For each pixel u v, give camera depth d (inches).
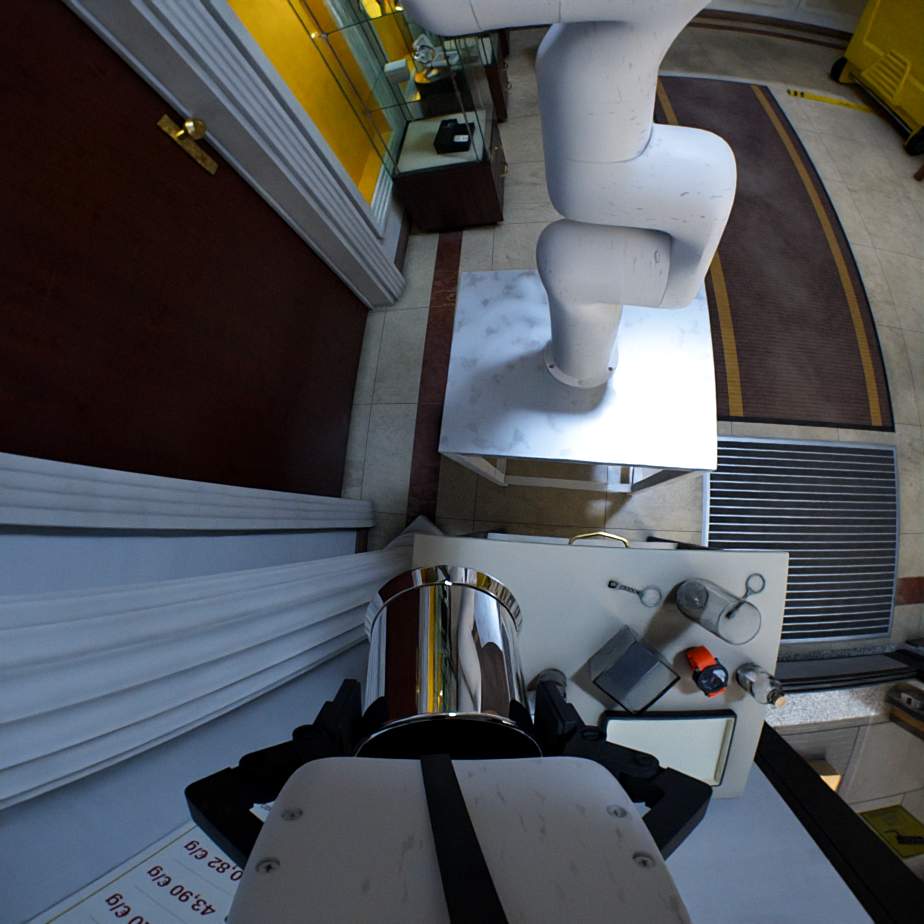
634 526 48.46
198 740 19.65
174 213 26.03
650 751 17.12
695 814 3.11
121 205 21.06
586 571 20.04
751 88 52.69
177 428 30.30
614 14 4.33
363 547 55.71
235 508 30.82
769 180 49.62
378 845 2.44
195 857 9.96
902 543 37.46
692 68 57.06
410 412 58.56
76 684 8.69
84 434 21.81
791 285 46.87
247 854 2.50
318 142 34.85
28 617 8.84
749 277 48.80
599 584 19.76
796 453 43.95
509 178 61.86
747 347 47.69
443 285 60.93
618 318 17.59
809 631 39.71
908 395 39.76
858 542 39.61
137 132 19.86
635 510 48.75
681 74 57.44
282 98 27.88
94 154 17.33
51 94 12.20
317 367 50.94
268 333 40.88
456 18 4.68
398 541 49.45
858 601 38.19
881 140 43.58
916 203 40.85
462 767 3.81
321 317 50.59
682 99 56.19
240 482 38.42
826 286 45.25
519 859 2.30
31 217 14.79
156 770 15.39
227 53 19.89
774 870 9.62
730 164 8.15
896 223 42.15
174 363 29.30
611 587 19.57
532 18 4.70
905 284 41.15
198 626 14.83
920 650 31.29
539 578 20.58
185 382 30.72
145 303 25.49
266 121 27.26
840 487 41.49
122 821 10.69
